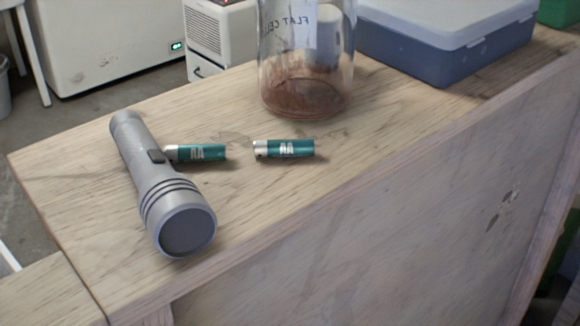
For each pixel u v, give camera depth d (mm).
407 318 833
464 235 828
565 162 1013
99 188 415
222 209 399
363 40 599
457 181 709
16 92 2546
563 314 1207
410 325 860
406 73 574
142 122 445
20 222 1801
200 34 2294
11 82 2631
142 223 385
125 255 359
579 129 963
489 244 943
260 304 527
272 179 429
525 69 596
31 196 406
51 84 2459
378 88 550
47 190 411
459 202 749
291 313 576
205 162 445
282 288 540
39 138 2222
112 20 2405
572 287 1160
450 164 669
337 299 634
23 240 1731
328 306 627
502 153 777
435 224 726
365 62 597
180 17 2647
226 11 2122
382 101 529
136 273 346
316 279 577
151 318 360
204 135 477
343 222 558
